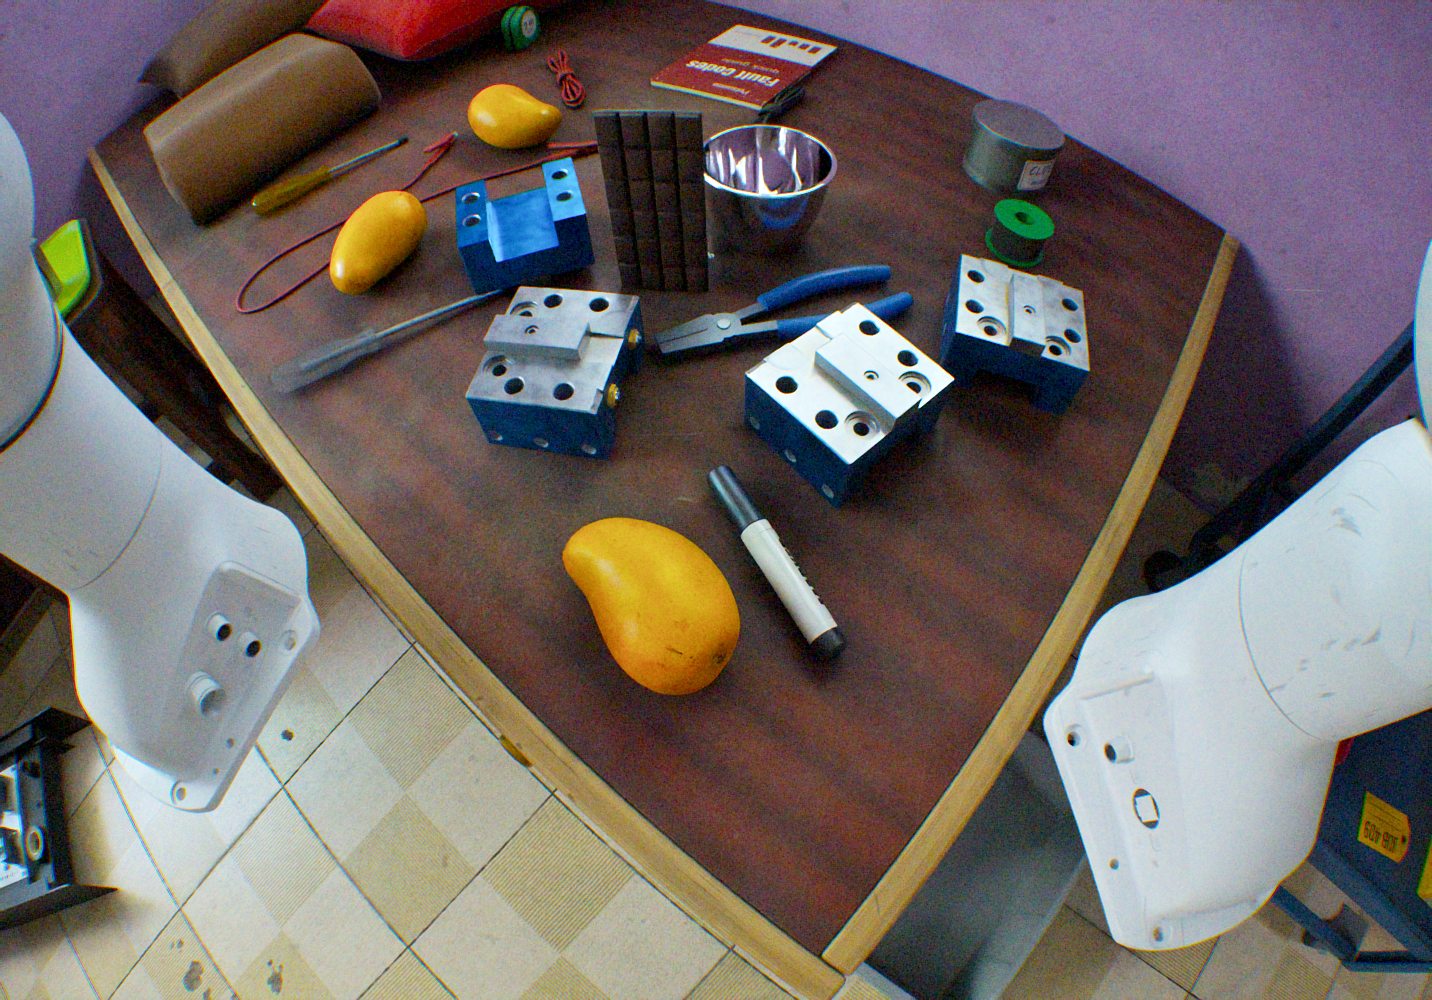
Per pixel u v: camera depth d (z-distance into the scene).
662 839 0.334
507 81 0.696
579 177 0.583
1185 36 0.455
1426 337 0.090
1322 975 0.630
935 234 0.540
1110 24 0.505
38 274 0.167
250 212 0.607
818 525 0.415
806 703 0.367
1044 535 0.410
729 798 0.344
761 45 0.706
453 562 0.407
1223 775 0.246
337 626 0.931
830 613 0.390
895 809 0.339
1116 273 0.527
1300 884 0.707
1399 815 0.479
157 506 0.272
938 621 0.386
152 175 0.703
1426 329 0.090
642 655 0.324
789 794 0.344
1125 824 0.314
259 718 0.350
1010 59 0.621
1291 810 0.234
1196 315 0.508
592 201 0.564
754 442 0.442
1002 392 0.461
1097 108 0.595
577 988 0.715
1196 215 0.584
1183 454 0.853
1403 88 0.310
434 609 0.393
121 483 0.245
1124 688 0.306
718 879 0.326
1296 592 0.198
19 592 0.857
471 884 0.773
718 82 0.655
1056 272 0.523
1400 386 0.510
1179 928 0.286
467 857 0.789
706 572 0.343
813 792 0.345
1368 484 0.169
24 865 0.637
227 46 0.716
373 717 0.871
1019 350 0.413
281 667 0.363
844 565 0.403
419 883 0.770
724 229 0.495
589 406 0.391
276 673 0.362
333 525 0.419
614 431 0.437
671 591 0.328
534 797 0.827
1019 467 0.433
